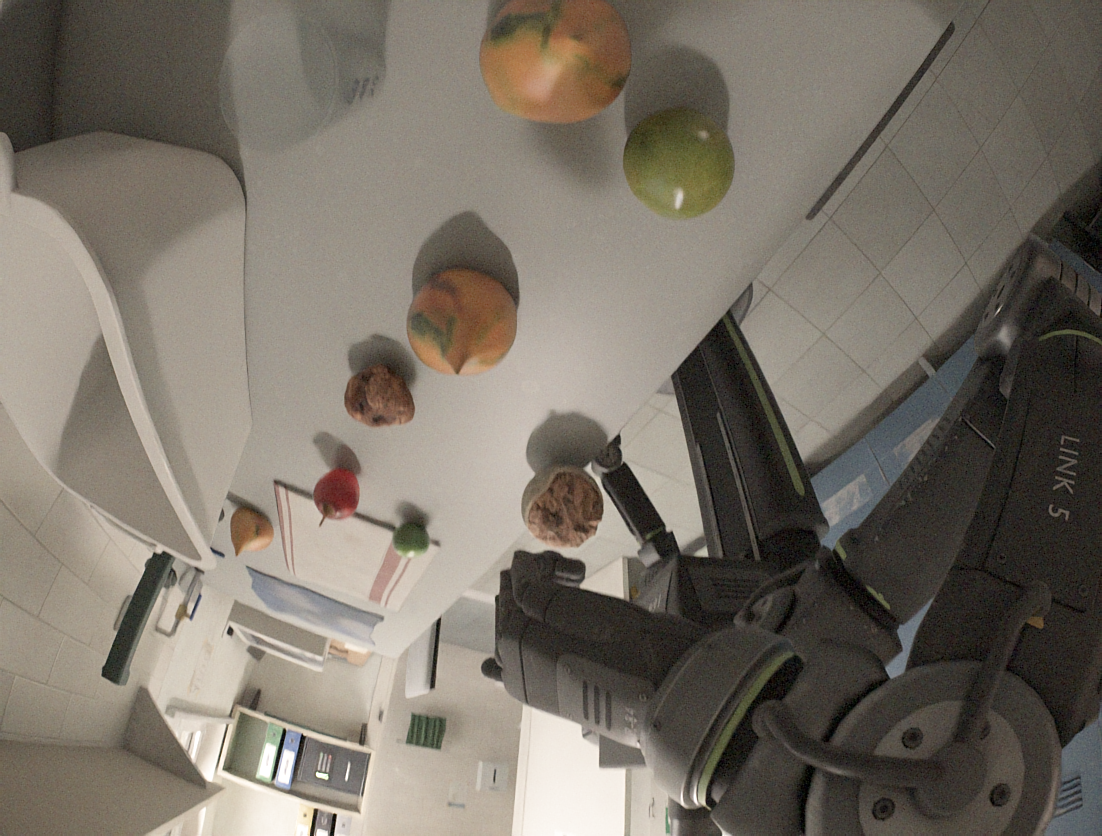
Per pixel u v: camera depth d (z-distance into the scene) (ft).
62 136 0.518
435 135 0.701
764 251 0.818
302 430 1.335
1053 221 2.340
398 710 10.899
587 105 0.560
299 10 0.488
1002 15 1.128
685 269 0.873
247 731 5.164
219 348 0.884
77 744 1.005
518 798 6.763
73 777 0.665
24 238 0.495
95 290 0.364
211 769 3.854
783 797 0.217
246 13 0.465
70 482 0.900
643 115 0.655
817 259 3.549
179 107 0.580
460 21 0.541
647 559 2.668
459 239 0.860
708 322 0.961
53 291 0.684
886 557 0.672
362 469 1.458
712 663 0.346
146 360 0.557
